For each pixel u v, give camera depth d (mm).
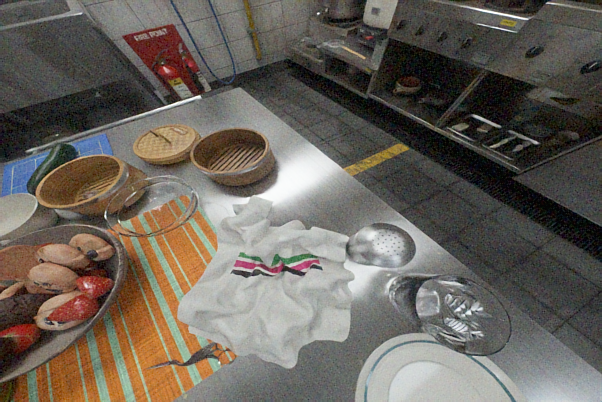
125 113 1540
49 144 504
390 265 205
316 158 397
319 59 1664
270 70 2086
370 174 1298
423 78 1515
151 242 320
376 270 276
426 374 213
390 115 1620
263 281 270
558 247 980
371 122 1576
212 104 526
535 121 1198
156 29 1402
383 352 218
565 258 951
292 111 1721
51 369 238
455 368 212
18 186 406
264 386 219
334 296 224
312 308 220
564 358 215
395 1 1137
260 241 287
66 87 1055
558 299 865
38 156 454
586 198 871
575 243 985
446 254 281
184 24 1397
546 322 825
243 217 280
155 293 277
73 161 352
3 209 333
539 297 873
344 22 1681
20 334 201
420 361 219
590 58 636
